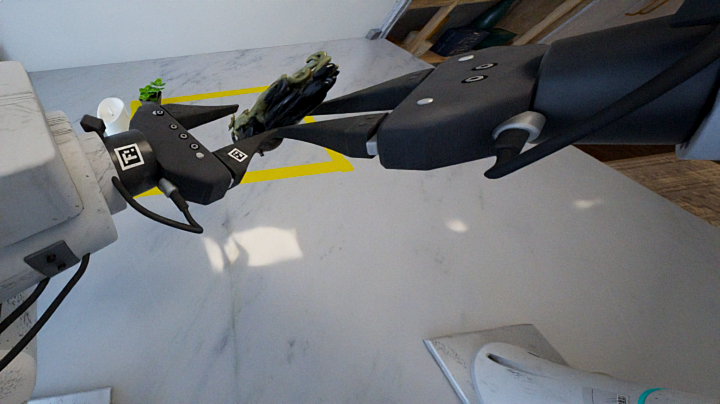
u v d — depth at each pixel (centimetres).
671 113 6.8
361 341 32.1
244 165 14.8
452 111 9.4
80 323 35.2
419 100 11.2
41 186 6.4
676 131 6.9
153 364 31.7
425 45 125.9
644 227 40.1
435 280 36.5
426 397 28.3
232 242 42.2
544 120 8.4
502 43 130.4
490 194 45.8
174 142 14.7
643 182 130.8
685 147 7.2
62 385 30.8
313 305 35.2
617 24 125.3
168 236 43.6
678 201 122.5
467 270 37.2
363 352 31.3
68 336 34.3
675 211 41.6
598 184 46.0
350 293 35.9
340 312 34.4
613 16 120.8
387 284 36.5
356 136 12.6
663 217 41.0
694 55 5.1
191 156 13.8
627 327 31.6
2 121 6.9
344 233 42.2
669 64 6.6
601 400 20.7
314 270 38.4
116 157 12.2
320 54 17.4
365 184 48.9
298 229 43.2
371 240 41.1
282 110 19.7
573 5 112.2
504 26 142.2
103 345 33.3
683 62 5.2
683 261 36.4
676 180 130.5
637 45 7.1
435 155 10.1
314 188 48.9
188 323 34.5
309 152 55.6
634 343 30.5
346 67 80.7
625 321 32.0
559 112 8.3
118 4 74.6
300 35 91.8
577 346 30.6
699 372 28.5
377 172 50.7
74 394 29.5
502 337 30.8
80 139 11.7
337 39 95.4
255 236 42.7
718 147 6.4
